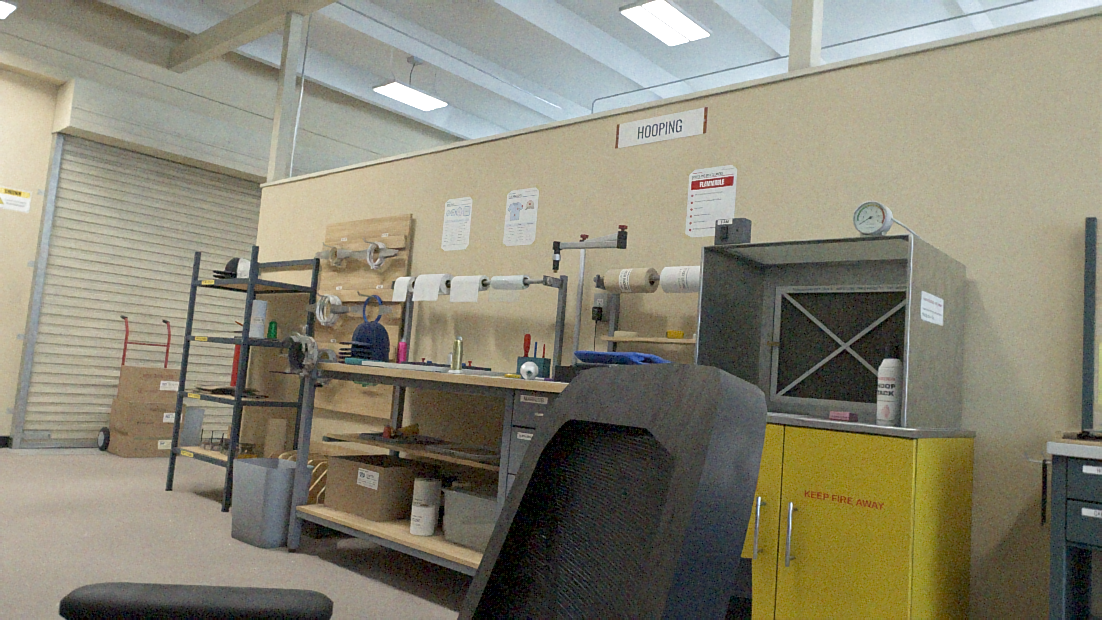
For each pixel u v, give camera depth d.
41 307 6.422
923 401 2.100
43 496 4.501
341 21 6.234
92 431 6.711
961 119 2.507
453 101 8.726
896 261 2.418
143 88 6.915
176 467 5.982
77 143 6.623
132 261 6.948
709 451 0.310
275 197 5.440
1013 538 2.274
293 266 5.166
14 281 6.331
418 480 3.423
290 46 5.629
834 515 2.050
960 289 2.368
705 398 0.365
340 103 8.416
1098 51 2.280
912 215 2.571
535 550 0.680
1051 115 2.340
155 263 7.096
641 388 0.557
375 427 4.362
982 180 2.444
